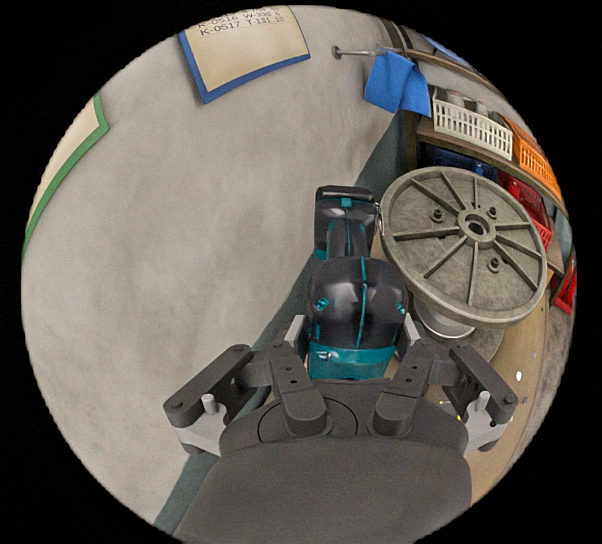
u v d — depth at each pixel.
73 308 0.151
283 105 0.303
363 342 0.141
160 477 0.271
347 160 0.535
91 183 0.138
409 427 0.071
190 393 0.096
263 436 0.076
